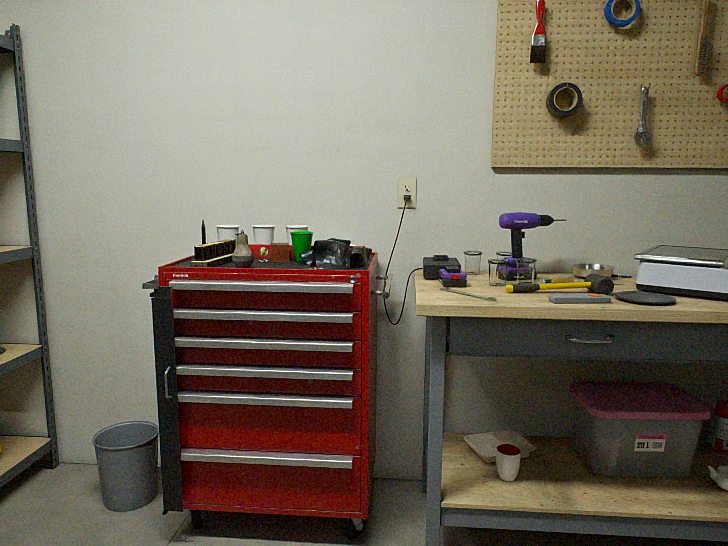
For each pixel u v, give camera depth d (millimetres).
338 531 2011
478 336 1659
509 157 2091
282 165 2191
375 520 2077
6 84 2229
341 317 1731
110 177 2257
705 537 1716
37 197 2296
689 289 1691
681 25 1969
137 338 2362
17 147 2174
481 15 2040
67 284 2348
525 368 2243
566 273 2139
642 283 1769
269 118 2165
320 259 1849
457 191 2151
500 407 2279
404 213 2182
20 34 2192
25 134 2211
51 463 2468
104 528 2020
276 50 2121
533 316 1580
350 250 1873
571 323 1630
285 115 2158
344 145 2158
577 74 2024
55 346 2400
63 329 2384
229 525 2042
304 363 1801
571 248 2151
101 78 2194
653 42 1985
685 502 1770
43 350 2346
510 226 1954
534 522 1755
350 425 1823
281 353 1802
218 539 1962
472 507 1755
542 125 2063
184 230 2267
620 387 2082
